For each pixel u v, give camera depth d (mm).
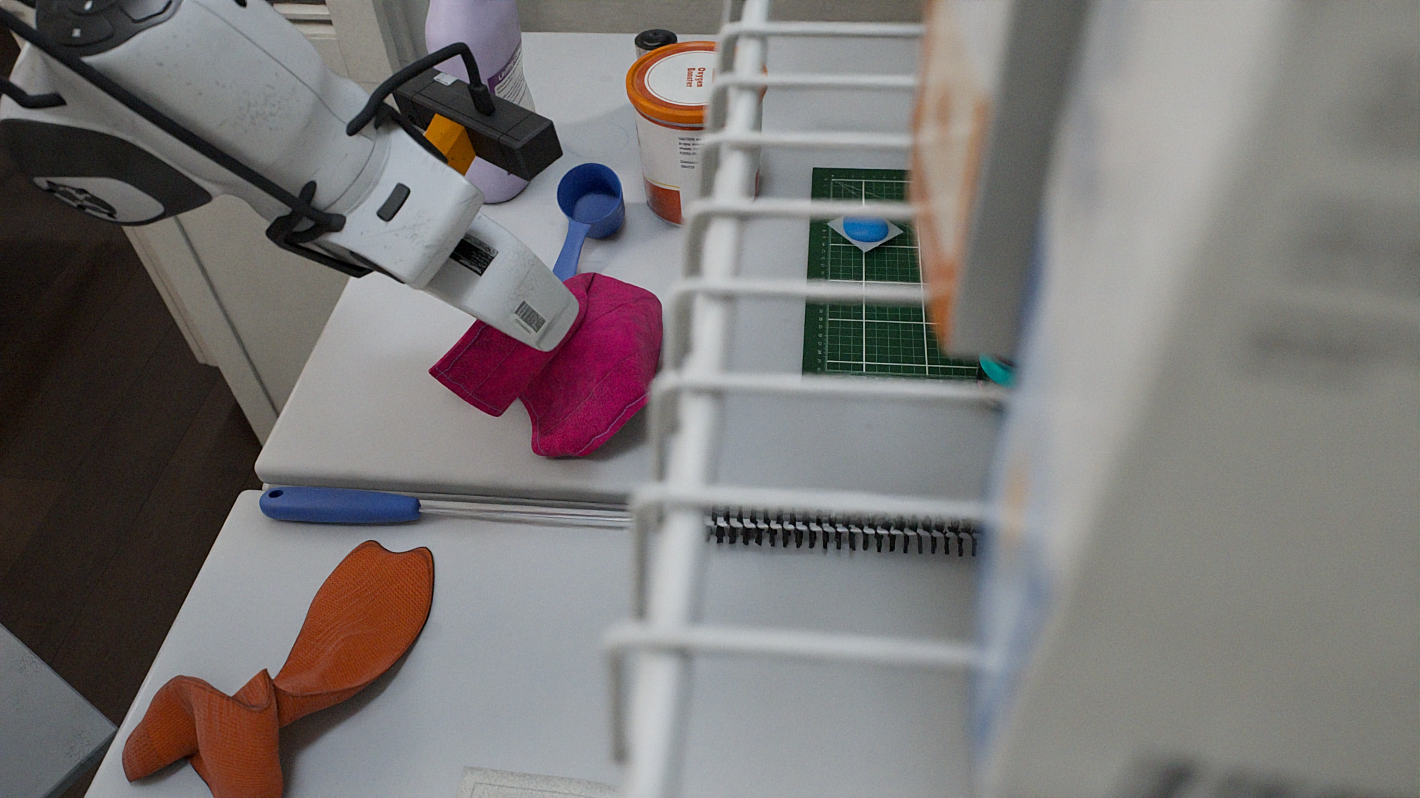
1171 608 88
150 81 445
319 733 637
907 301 196
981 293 169
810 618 680
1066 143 117
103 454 2109
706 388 182
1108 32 97
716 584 700
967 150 154
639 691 187
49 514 2007
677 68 920
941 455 770
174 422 2162
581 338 762
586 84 1151
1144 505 79
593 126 1092
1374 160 56
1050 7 133
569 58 1191
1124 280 76
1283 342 65
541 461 780
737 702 641
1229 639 89
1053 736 108
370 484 786
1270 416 70
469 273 577
